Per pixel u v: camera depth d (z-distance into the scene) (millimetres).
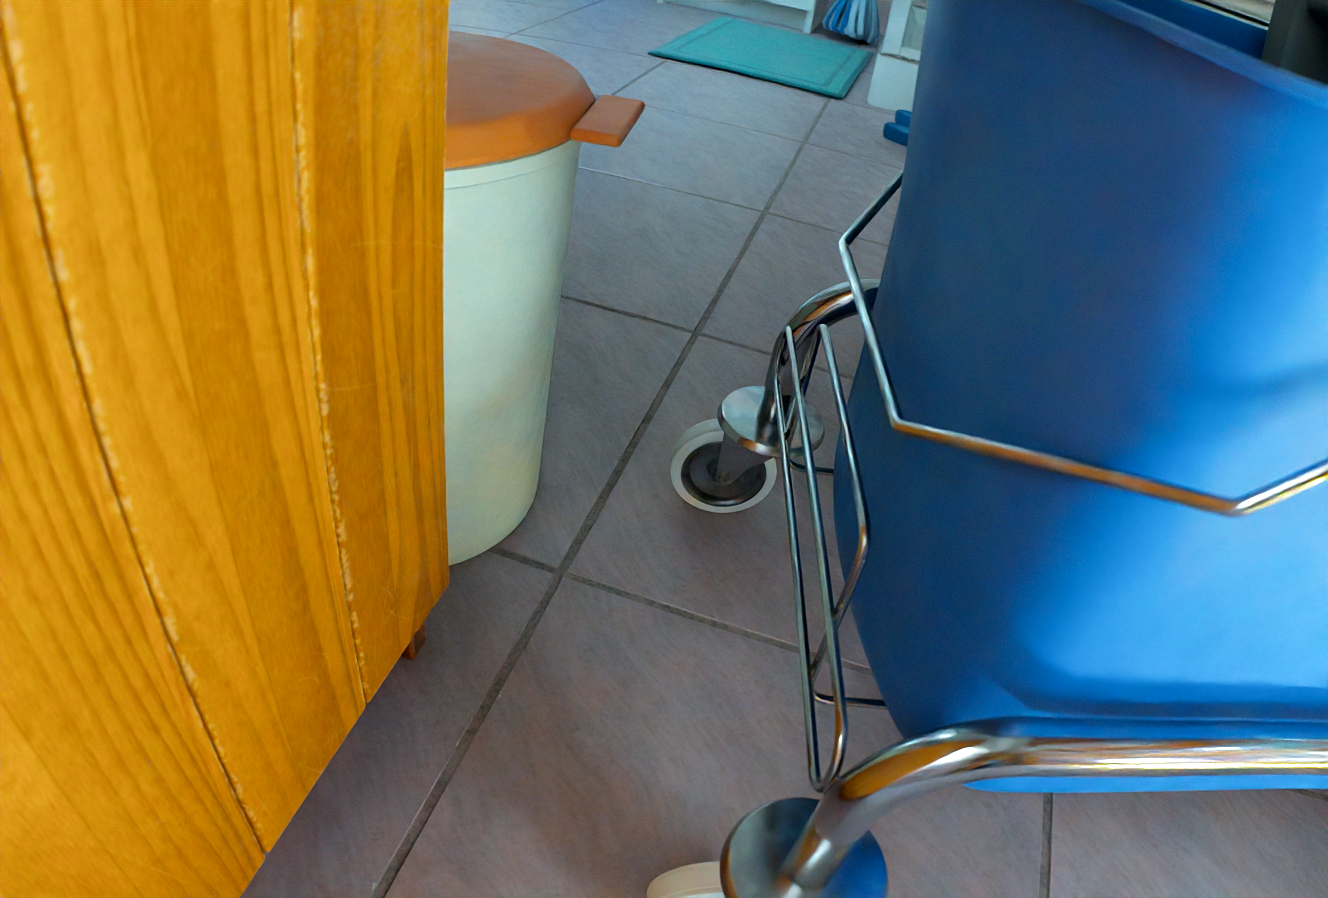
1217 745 267
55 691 189
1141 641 263
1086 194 220
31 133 142
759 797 453
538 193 426
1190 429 211
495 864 405
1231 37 385
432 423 380
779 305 887
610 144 409
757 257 970
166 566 225
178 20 168
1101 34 201
